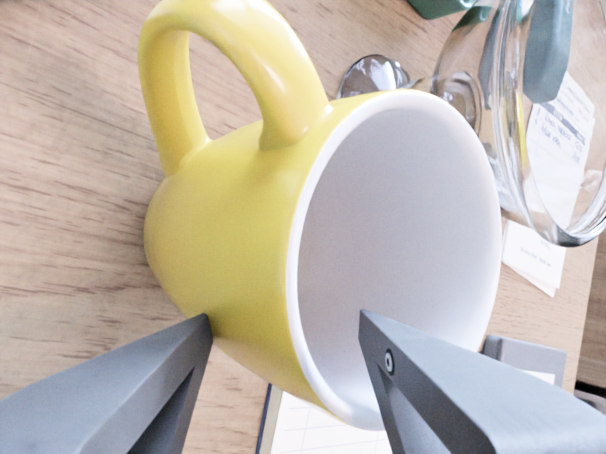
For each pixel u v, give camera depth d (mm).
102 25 182
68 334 181
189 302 146
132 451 107
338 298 196
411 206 179
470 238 164
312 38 246
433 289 172
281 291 106
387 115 142
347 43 261
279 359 114
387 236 189
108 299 189
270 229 109
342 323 186
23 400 81
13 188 167
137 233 195
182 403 117
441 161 159
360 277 195
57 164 175
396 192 180
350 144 174
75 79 177
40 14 169
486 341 366
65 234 178
